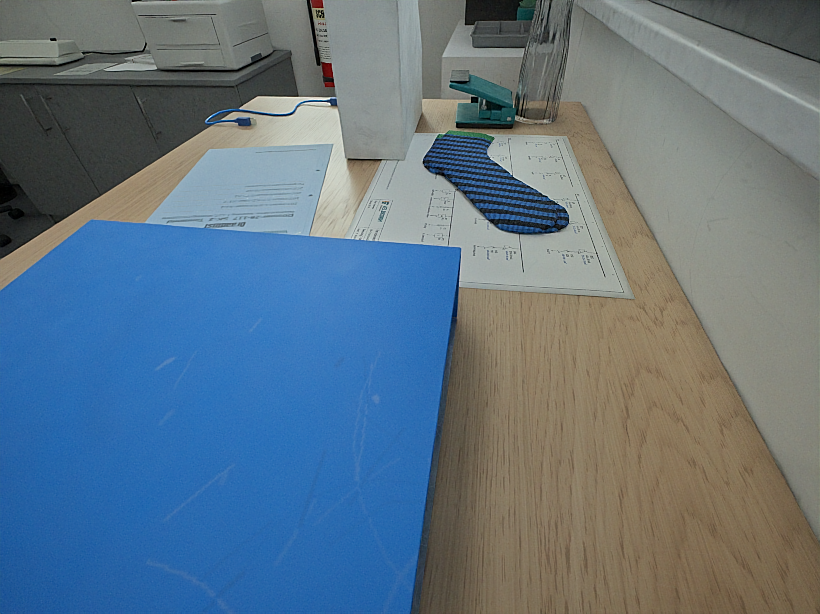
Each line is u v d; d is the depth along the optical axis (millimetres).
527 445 257
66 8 1951
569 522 222
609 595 197
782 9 299
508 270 396
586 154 607
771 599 194
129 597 149
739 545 212
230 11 1507
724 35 350
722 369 298
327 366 220
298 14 1815
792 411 242
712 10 393
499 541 216
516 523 223
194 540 162
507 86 1159
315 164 603
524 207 472
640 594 197
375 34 499
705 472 241
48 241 460
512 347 320
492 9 1521
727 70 279
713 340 324
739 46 313
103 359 229
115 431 197
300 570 153
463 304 360
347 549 158
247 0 1606
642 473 242
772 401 258
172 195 537
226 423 198
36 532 166
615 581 201
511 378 297
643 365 303
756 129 245
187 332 241
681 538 215
